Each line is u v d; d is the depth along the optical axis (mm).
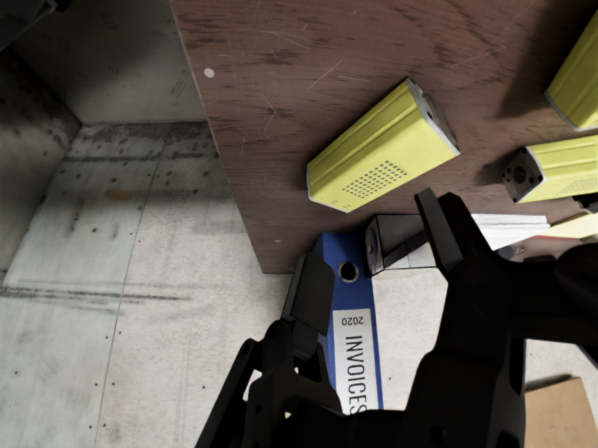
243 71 107
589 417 565
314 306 95
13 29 364
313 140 159
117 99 801
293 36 92
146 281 657
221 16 82
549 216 300
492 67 100
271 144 162
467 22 82
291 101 127
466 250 51
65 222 701
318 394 67
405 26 86
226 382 82
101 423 483
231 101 124
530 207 267
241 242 747
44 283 608
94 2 496
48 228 683
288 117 138
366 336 287
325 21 86
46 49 583
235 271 706
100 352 556
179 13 79
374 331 292
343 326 289
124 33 583
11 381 486
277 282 706
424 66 103
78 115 846
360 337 286
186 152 878
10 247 613
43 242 661
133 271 664
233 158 175
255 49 97
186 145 893
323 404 65
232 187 215
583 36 78
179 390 546
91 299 612
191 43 91
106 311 604
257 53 98
